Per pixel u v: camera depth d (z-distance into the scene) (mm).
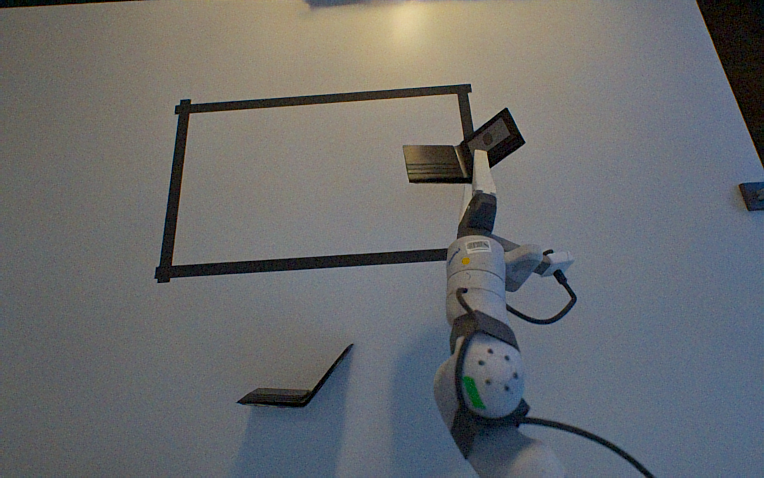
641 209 700
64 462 586
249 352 632
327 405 606
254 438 593
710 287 656
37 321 652
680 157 732
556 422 306
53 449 592
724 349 625
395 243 686
